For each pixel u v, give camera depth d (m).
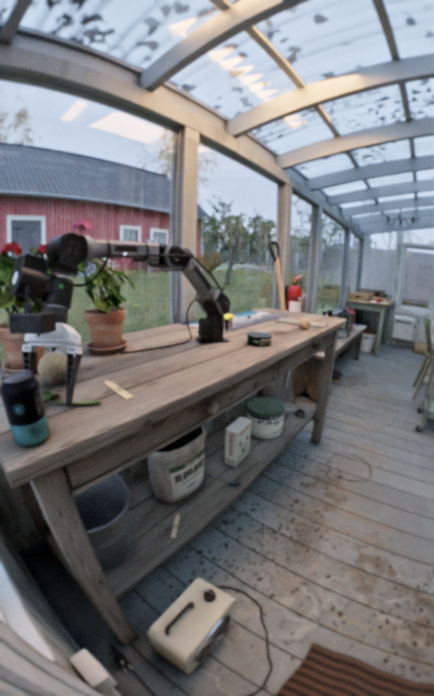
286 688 0.439
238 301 7.878
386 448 1.615
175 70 0.751
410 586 0.716
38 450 0.336
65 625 0.581
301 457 1.580
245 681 0.475
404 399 2.308
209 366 0.706
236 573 0.867
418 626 0.551
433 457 1.468
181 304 1.284
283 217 1.944
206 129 1.136
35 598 0.479
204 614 0.563
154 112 0.910
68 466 0.396
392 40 0.596
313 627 0.638
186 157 1.096
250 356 0.795
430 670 0.382
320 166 2.010
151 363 0.715
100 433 0.396
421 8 0.401
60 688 0.106
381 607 0.664
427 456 1.486
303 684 0.447
